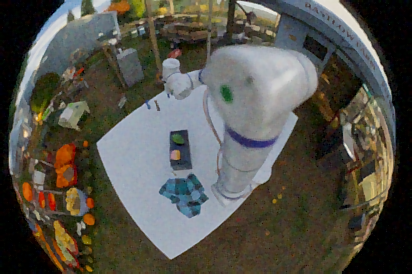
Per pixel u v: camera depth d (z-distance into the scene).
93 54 5.393
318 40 1.605
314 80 0.159
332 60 1.586
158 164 0.933
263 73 0.106
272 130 0.185
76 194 1.154
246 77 0.116
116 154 0.958
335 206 1.151
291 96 0.132
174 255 0.588
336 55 1.246
